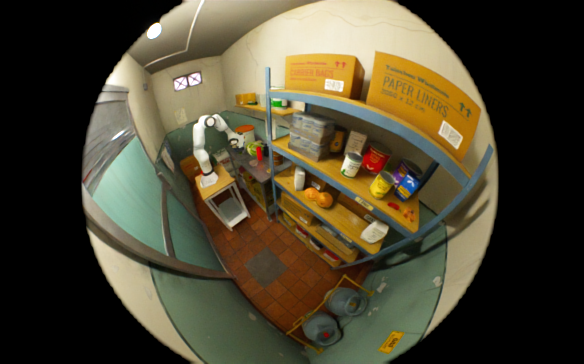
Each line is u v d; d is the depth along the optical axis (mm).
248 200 1986
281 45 646
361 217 770
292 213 1203
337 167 624
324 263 1285
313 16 302
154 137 846
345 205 839
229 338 187
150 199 461
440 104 111
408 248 682
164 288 182
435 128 164
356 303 589
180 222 790
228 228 1454
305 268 1245
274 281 1110
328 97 372
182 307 181
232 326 310
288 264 1281
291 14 342
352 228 724
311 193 885
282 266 1259
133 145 350
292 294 995
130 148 310
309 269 1235
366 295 697
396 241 805
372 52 324
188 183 2012
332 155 712
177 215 803
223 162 2120
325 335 357
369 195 484
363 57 385
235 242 1440
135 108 345
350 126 744
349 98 365
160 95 944
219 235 1479
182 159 1986
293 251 1413
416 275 356
